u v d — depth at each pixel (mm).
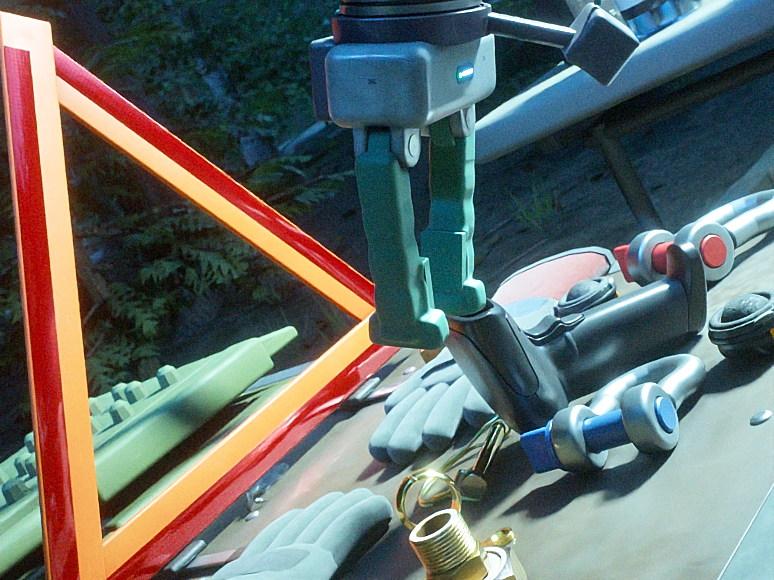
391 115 487
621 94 1153
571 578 527
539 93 1231
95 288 4015
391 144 494
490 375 653
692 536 504
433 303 535
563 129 1295
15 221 805
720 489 529
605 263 922
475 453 740
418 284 523
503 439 737
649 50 1115
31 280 798
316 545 667
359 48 488
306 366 1262
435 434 769
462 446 765
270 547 705
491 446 699
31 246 805
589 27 491
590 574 521
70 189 4260
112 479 928
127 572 797
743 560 464
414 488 741
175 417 982
